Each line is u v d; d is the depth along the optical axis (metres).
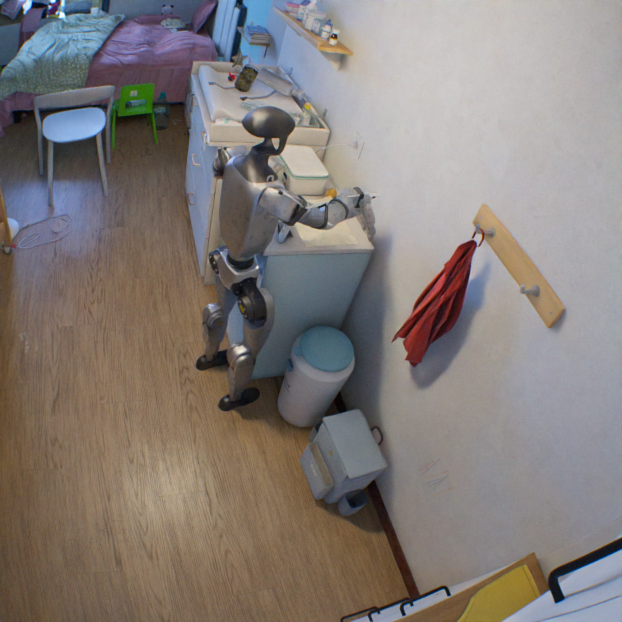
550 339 0.974
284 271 1.644
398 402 1.644
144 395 1.931
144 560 1.437
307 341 1.744
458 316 1.270
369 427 1.716
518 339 1.077
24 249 2.310
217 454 1.834
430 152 1.351
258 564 1.545
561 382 0.941
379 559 1.654
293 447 1.942
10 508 1.384
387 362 1.704
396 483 1.673
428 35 1.253
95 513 1.506
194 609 1.354
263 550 1.591
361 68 1.678
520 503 1.053
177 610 1.333
